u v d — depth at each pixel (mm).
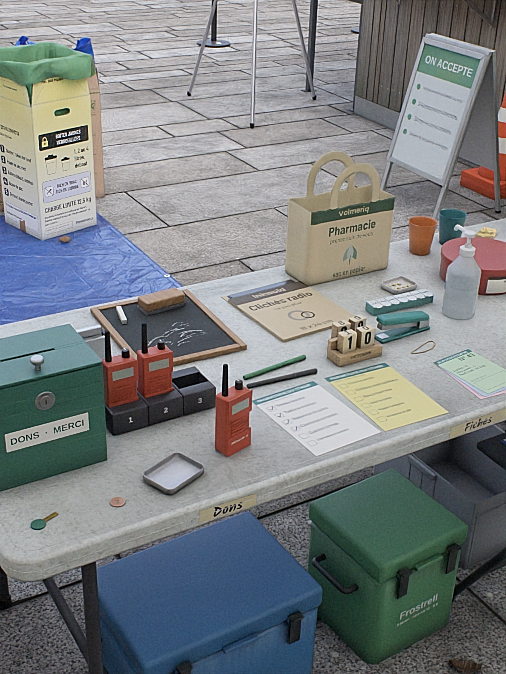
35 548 1414
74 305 3769
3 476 1521
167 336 2001
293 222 2247
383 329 2013
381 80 6165
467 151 4875
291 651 1988
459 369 1928
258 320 2080
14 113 4160
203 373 1885
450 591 2239
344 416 1761
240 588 1945
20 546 1417
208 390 1745
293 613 1930
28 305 3754
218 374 1883
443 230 2492
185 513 1507
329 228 2217
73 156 4298
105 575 1966
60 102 4144
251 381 1864
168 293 2117
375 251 2325
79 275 4022
